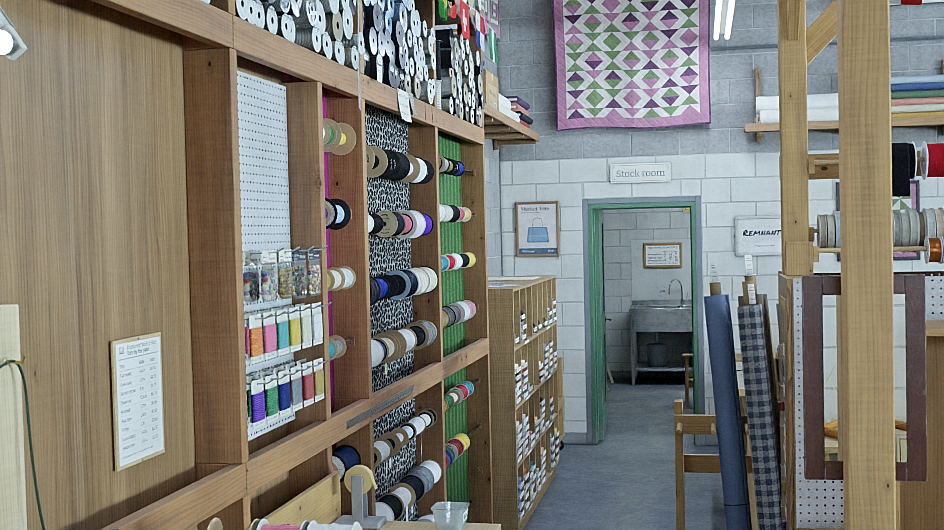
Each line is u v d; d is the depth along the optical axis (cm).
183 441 296.2
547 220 976.6
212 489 281.2
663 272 1389.0
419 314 531.6
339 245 415.4
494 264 953.0
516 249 982.2
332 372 415.5
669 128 954.9
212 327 300.4
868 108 221.6
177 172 295.5
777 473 510.9
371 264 466.9
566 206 974.4
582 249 972.9
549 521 720.7
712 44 945.6
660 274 1389.8
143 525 246.3
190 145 299.9
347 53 398.6
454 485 614.1
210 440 301.6
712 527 696.2
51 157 237.9
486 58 934.8
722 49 941.4
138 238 274.4
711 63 946.3
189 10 273.1
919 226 383.4
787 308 363.3
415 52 489.3
